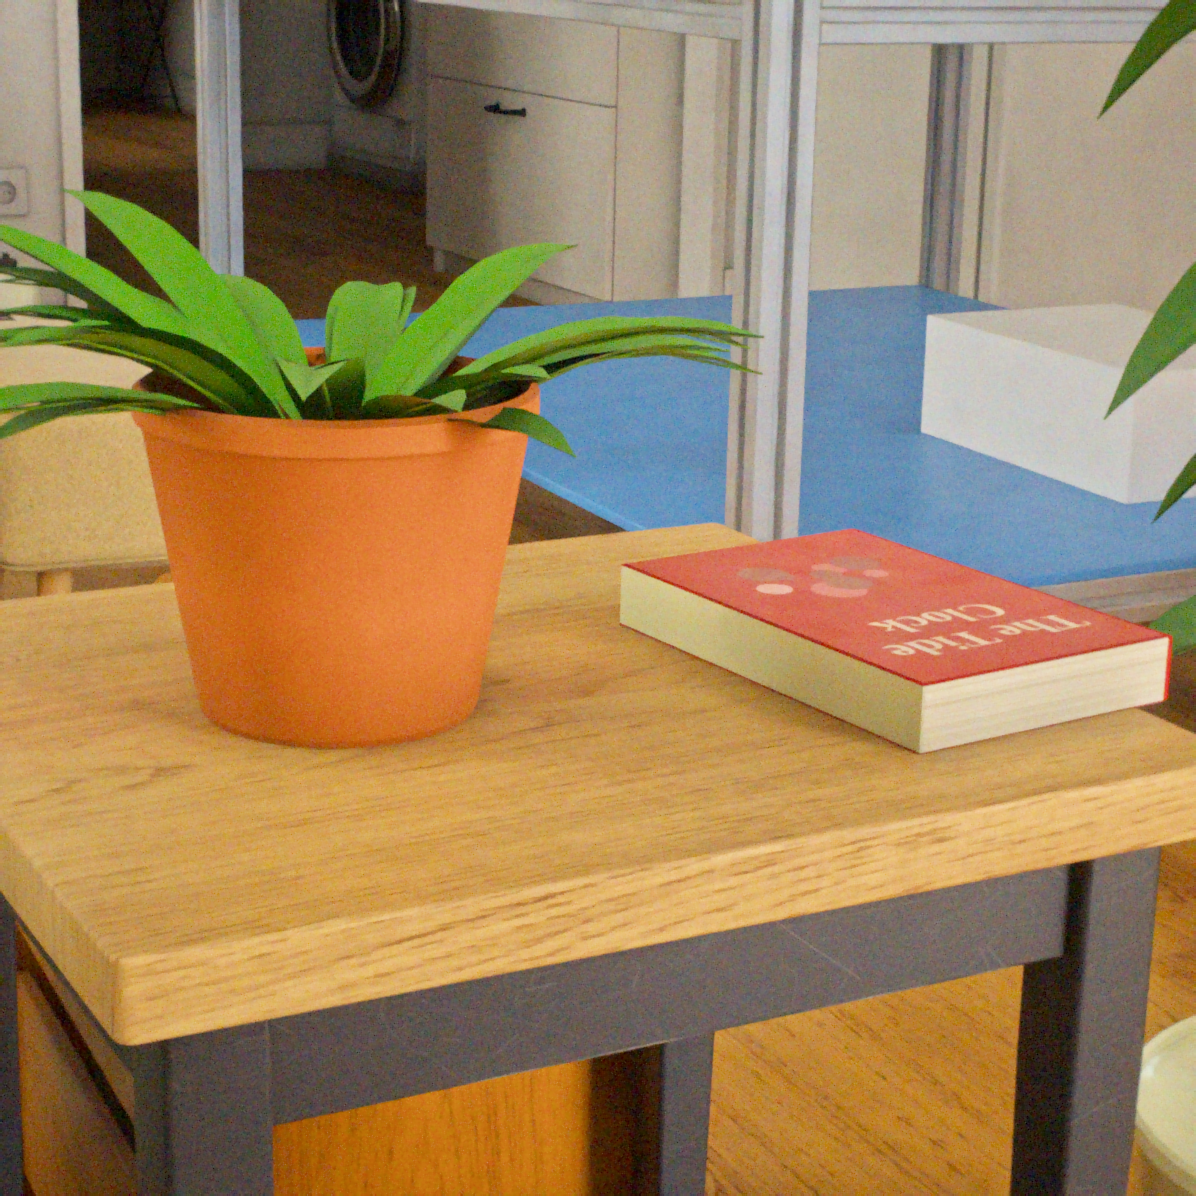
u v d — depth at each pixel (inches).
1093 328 114.37
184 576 34.96
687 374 131.57
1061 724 36.64
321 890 30.03
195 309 37.39
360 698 34.65
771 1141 70.40
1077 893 35.81
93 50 403.96
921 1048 76.30
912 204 184.62
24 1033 60.11
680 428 118.30
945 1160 69.54
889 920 34.44
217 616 34.64
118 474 101.33
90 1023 53.03
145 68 394.29
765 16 83.35
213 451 33.33
